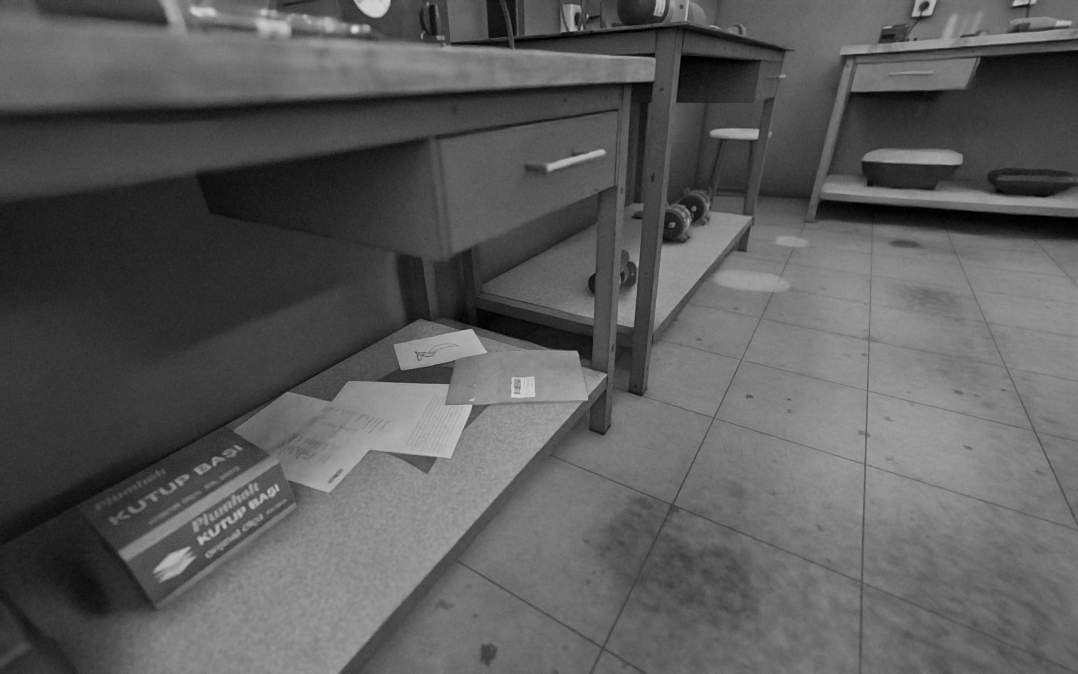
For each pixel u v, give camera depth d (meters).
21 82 0.217
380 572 0.651
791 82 3.029
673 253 1.788
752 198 2.203
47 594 0.639
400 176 0.510
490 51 0.467
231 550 0.676
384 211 0.547
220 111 0.310
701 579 0.817
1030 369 1.351
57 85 0.226
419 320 1.346
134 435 0.854
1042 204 2.243
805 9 2.848
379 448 0.873
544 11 1.563
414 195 0.510
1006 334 1.531
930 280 1.942
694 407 1.246
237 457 0.718
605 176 0.824
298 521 0.732
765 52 1.613
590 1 1.783
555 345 1.560
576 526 0.925
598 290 0.996
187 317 0.881
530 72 0.529
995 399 1.234
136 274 0.800
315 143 0.370
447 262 1.458
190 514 0.623
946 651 0.706
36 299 0.707
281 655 0.558
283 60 0.307
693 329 1.628
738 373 1.380
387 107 0.418
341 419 0.951
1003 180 2.375
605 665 0.701
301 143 0.360
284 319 1.047
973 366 1.373
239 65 0.287
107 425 0.817
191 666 0.551
